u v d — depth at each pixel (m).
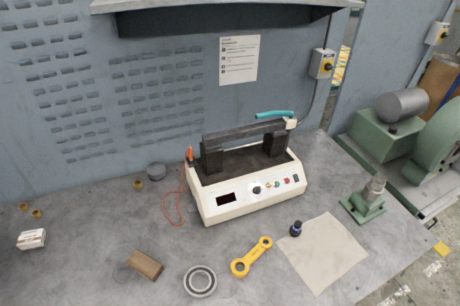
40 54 0.547
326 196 0.854
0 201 0.750
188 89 0.790
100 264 0.634
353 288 0.595
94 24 0.561
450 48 4.120
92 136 0.759
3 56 0.512
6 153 0.661
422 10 0.963
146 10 0.592
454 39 3.985
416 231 0.727
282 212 0.800
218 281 0.619
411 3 0.912
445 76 2.365
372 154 1.111
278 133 0.773
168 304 0.565
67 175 0.807
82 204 0.794
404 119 1.112
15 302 0.528
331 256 0.673
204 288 0.585
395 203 0.824
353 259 0.661
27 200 0.788
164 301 0.570
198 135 0.936
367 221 0.758
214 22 0.685
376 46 0.997
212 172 0.756
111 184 0.873
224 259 0.670
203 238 0.721
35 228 0.703
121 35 0.607
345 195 0.858
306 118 1.118
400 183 0.985
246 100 0.919
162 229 0.739
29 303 0.529
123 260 0.650
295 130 1.141
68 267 0.616
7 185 0.726
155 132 0.851
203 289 0.583
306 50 0.874
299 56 0.880
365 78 1.106
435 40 1.055
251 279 0.625
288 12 0.748
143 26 0.616
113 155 0.838
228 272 0.640
